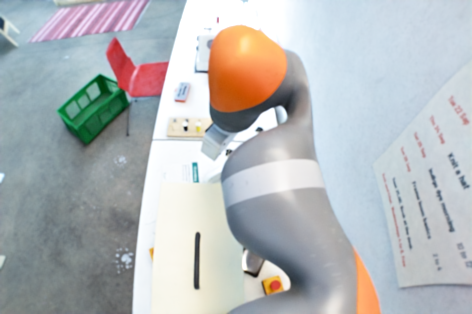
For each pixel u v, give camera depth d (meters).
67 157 1.950
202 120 1.274
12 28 3.144
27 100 2.293
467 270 0.268
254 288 0.892
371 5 0.485
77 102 2.093
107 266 1.534
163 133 1.234
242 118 0.416
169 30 3.041
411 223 0.389
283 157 0.271
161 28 3.069
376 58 0.502
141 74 1.885
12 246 1.491
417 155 0.384
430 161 0.349
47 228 1.608
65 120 1.896
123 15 3.299
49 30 3.114
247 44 0.307
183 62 1.537
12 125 2.096
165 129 1.248
